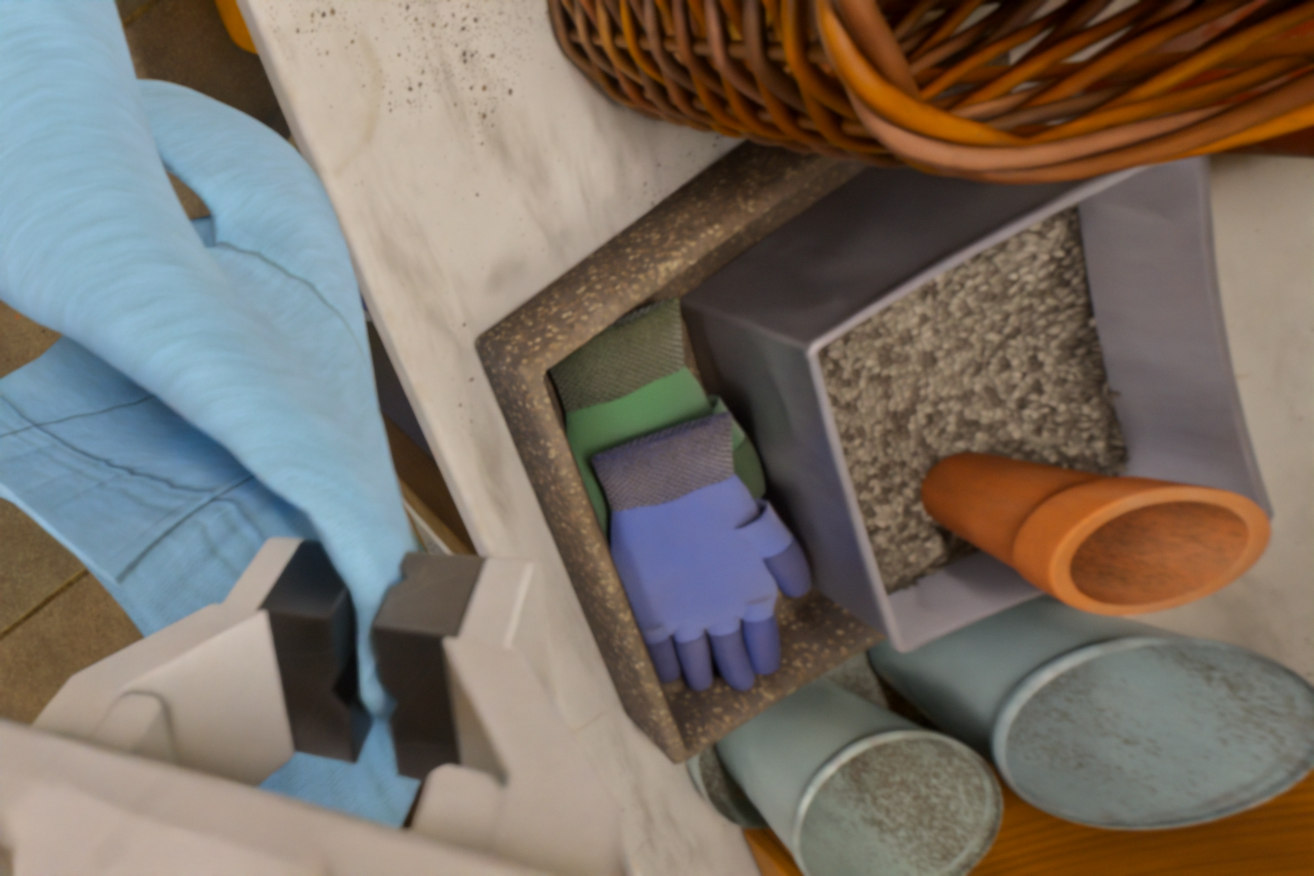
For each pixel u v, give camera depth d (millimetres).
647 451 573
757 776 705
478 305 583
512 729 74
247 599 103
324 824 61
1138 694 725
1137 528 550
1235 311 699
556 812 66
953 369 558
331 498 103
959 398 569
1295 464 749
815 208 585
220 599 133
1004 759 673
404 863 56
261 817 62
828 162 536
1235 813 721
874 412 555
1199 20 442
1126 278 538
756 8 384
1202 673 701
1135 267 533
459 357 593
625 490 590
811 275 541
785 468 581
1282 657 808
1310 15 423
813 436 537
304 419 115
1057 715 743
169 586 139
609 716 729
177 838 62
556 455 565
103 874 61
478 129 544
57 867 63
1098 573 551
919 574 602
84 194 157
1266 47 421
